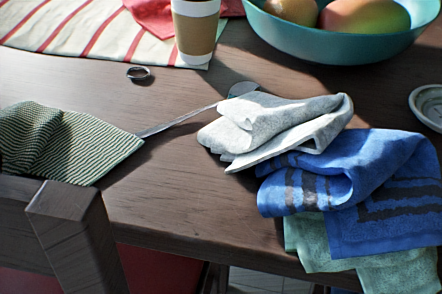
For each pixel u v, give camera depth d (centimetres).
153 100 56.1
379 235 36.9
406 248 35.7
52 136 49.6
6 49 63.5
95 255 26.1
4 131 45.6
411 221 36.7
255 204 44.0
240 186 45.7
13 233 28.0
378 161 37.7
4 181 26.1
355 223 37.8
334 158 38.7
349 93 59.2
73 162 46.6
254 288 124.4
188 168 47.3
